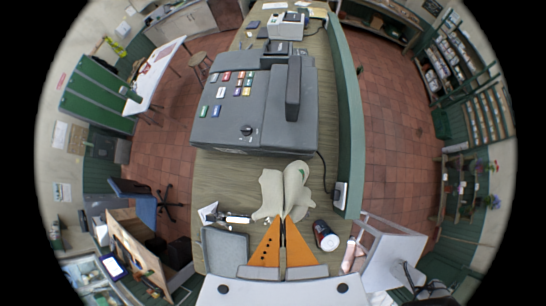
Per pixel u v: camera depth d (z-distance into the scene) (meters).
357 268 1.126
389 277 0.340
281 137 0.328
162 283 0.592
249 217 0.435
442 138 1.157
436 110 1.147
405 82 1.432
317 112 0.331
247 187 0.492
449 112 0.992
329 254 0.424
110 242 0.650
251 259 0.081
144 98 0.895
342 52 0.431
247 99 0.389
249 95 0.391
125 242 0.677
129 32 0.851
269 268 0.071
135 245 0.667
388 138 1.344
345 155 0.412
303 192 0.315
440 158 1.017
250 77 0.396
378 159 1.323
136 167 1.613
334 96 0.517
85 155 0.745
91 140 0.873
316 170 0.480
